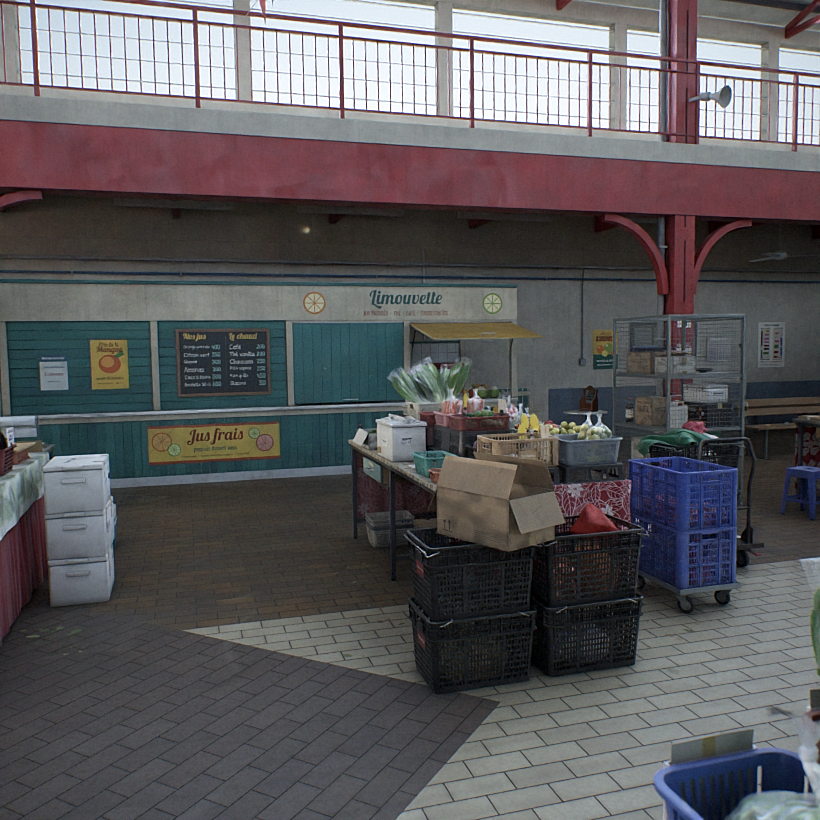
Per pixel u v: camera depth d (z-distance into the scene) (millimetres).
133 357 9177
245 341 9528
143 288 9122
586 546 3748
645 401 7903
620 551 3807
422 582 3693
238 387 9541
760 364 14415
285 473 9768
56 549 4895
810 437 7972
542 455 4263
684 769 953
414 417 5749
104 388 9104
